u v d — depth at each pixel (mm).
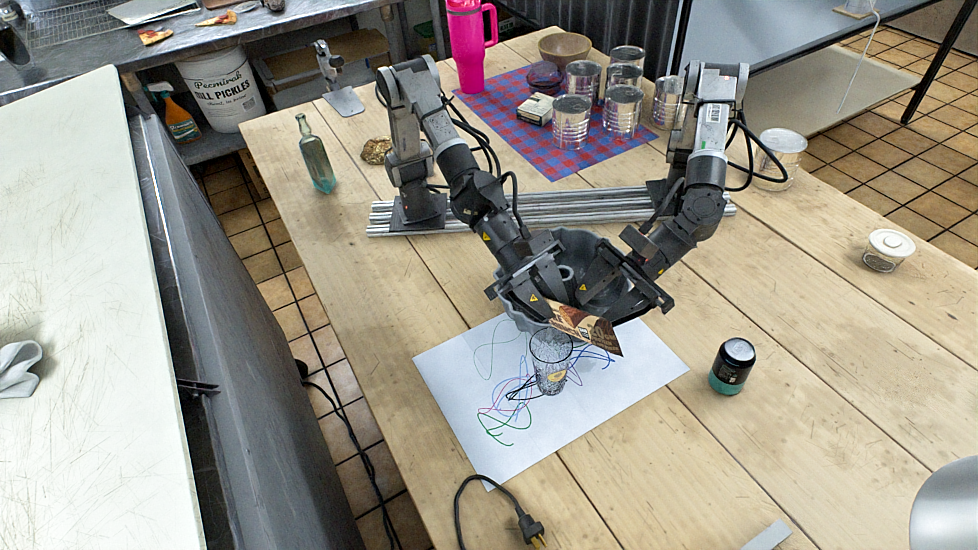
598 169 1386
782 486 819
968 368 939
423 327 1065
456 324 1065
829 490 811
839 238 1170
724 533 778
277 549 652
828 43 2081
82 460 629
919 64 3361
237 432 714
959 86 3162
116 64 1933
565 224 1241
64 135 1138
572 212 1272
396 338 1050
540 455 871
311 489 1055
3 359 710
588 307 1062
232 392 780
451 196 837
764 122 2610
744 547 741
